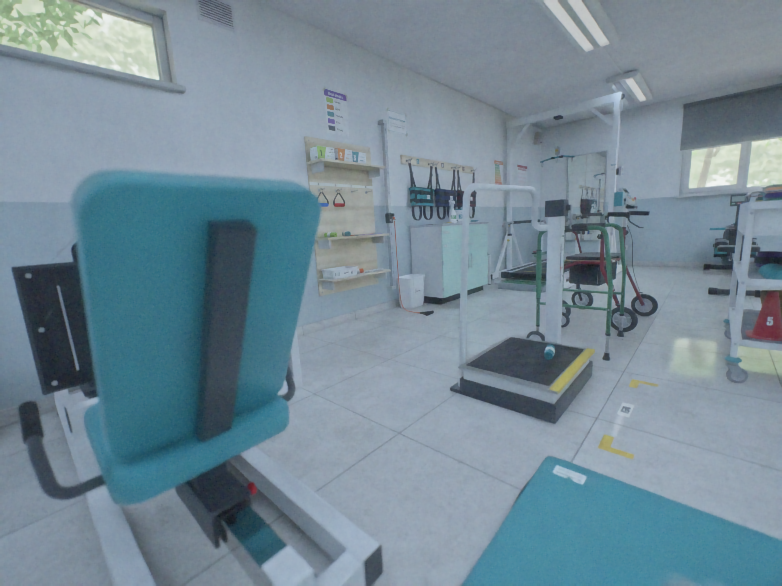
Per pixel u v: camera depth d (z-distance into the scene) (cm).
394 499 111.7
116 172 49.4
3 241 168.7
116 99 195.6
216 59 231.7
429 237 374.9
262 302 76.9
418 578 86.2
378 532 99.9
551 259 198.3
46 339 118.4
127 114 199.7
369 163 336.9
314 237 77.0
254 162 256.0
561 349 189.8
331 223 309.3
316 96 289.9
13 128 168.2
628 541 89.6
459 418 156.1
